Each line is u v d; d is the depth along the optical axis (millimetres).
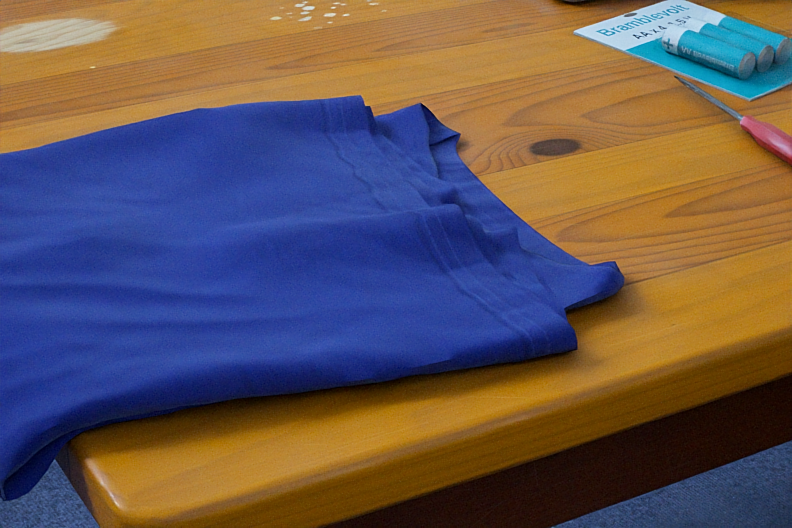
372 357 531
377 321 551
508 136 713
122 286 565
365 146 678
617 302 590
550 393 536
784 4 885
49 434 498
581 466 606
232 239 588
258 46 797
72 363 522
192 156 654
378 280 576
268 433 511
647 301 591
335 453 503
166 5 845
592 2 871
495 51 802
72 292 560
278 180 642
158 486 484
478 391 536
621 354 559
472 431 519
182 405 510
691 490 1137
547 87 764
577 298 576
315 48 797
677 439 628
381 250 587
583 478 610
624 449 615
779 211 659
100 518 493
